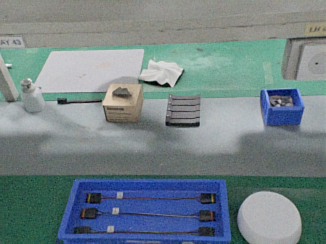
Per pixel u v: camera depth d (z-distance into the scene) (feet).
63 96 4.592
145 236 2.893
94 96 4.542
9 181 3.645
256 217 2.897
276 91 4.205
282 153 3.624
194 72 4.743
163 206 3.244
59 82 4.804
